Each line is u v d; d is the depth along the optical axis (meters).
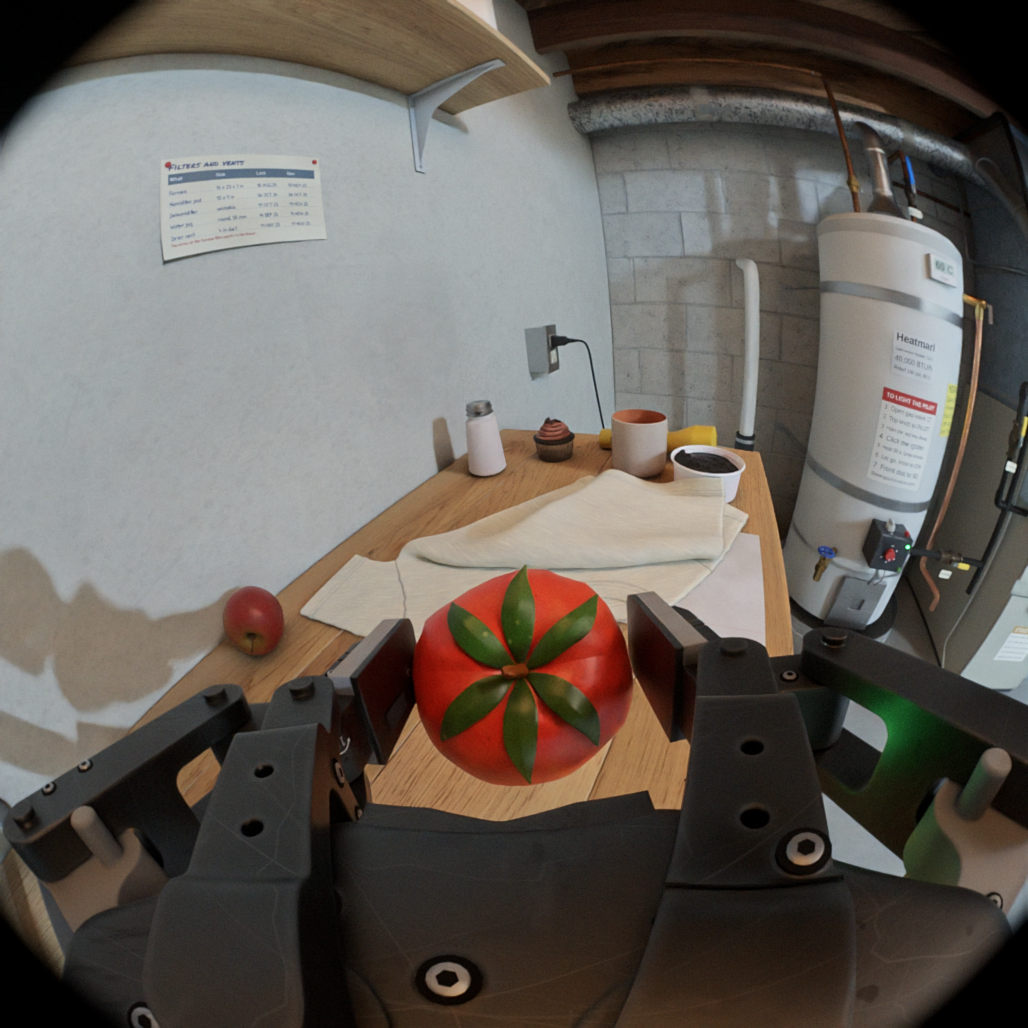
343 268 0.380
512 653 0.082
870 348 0.637
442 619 0.090
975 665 0.578
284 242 0.296
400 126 0.352
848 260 0.579
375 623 0.325
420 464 0.593
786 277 1.010
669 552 0.336
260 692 0.262
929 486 0.670
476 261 0.611
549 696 0.075
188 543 0.284
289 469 0.386
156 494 0.247
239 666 0.286
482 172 0.551
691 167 0.927
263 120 0.188
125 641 0.218
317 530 0.435
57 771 0.108
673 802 0.169
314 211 0.310
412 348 0.526
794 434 1.314
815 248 0.878
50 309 0.100
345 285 0.391
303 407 0.387
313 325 0.369
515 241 0.712
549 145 0.752
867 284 0.558
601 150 1.027
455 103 0.380
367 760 0.063
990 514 0.600
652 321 1.377
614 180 1.094
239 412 0.315
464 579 0.366
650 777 0.187
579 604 0.088
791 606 1.186
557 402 1.051
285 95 0.185
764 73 0.444
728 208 0.967
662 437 0.486
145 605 0.241
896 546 0.716
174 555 0.270
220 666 0.285
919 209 0.478
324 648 0.308
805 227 0.851
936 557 0.668
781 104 0.446
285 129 0.218
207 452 0.291
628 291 1.353
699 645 0.062
